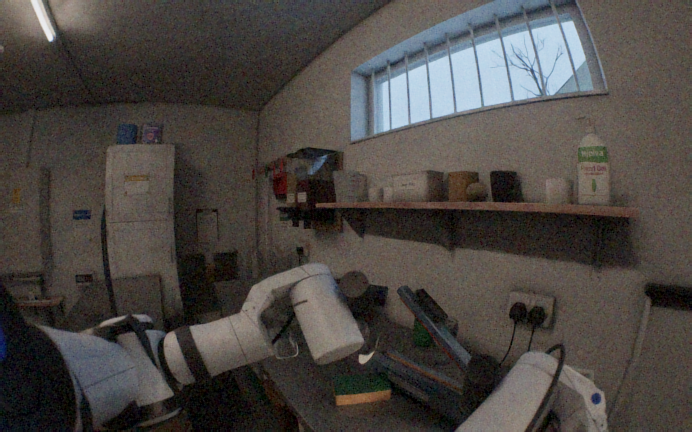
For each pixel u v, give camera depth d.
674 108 0.252
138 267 1.705
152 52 1.221
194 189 2.372
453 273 0.925
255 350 0.276
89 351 0.130
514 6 0.629
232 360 0.269
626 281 0.434
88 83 1.257
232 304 1.310
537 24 0.645
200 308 2.458
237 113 2.550
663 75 0.250
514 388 0.186
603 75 0.446
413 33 0.968
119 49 1.043
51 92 1.078
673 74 0.217
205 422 1.321
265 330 0.321
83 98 1.441
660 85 0.271
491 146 0.772
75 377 0.092
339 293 0.330
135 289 1.395
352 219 1.303
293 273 0.327
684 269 0.275
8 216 0.983
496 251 0.784
